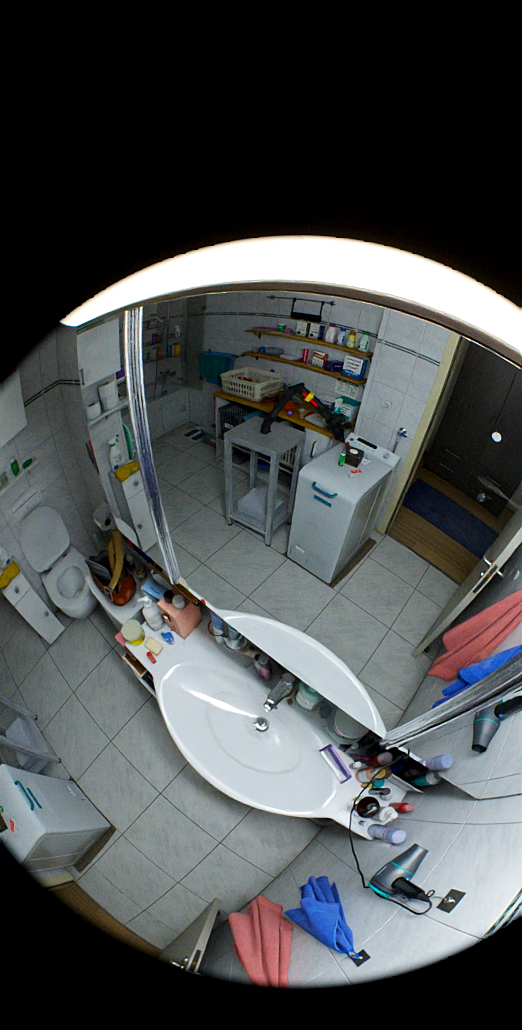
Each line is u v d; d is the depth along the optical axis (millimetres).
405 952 261
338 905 626
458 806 661
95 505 1802
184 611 1105
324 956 399
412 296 104
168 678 1148
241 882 1374
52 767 1497
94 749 1652
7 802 680
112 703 1832
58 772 1494
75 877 1062
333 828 1457
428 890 440
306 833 1600
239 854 1481
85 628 2051
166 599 1076
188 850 1442
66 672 1864
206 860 1426
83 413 1028
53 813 915
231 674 1187
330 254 81
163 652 1187
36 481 1302
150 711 1855
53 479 1425
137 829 1446
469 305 81
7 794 705
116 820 1441
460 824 581
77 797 1335
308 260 95
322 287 132
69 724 1690
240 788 1007
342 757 1076
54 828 805
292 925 699
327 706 1164
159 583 1185
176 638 1222
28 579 1556
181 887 1280
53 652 1912
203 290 164
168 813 1549
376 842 908
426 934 285
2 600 2017
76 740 1649
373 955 308
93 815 1315
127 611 1310
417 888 436
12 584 1331
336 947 387
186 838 1484
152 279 129
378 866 738
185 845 1457
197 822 1553
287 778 1092
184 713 1136
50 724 1650
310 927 535
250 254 94
